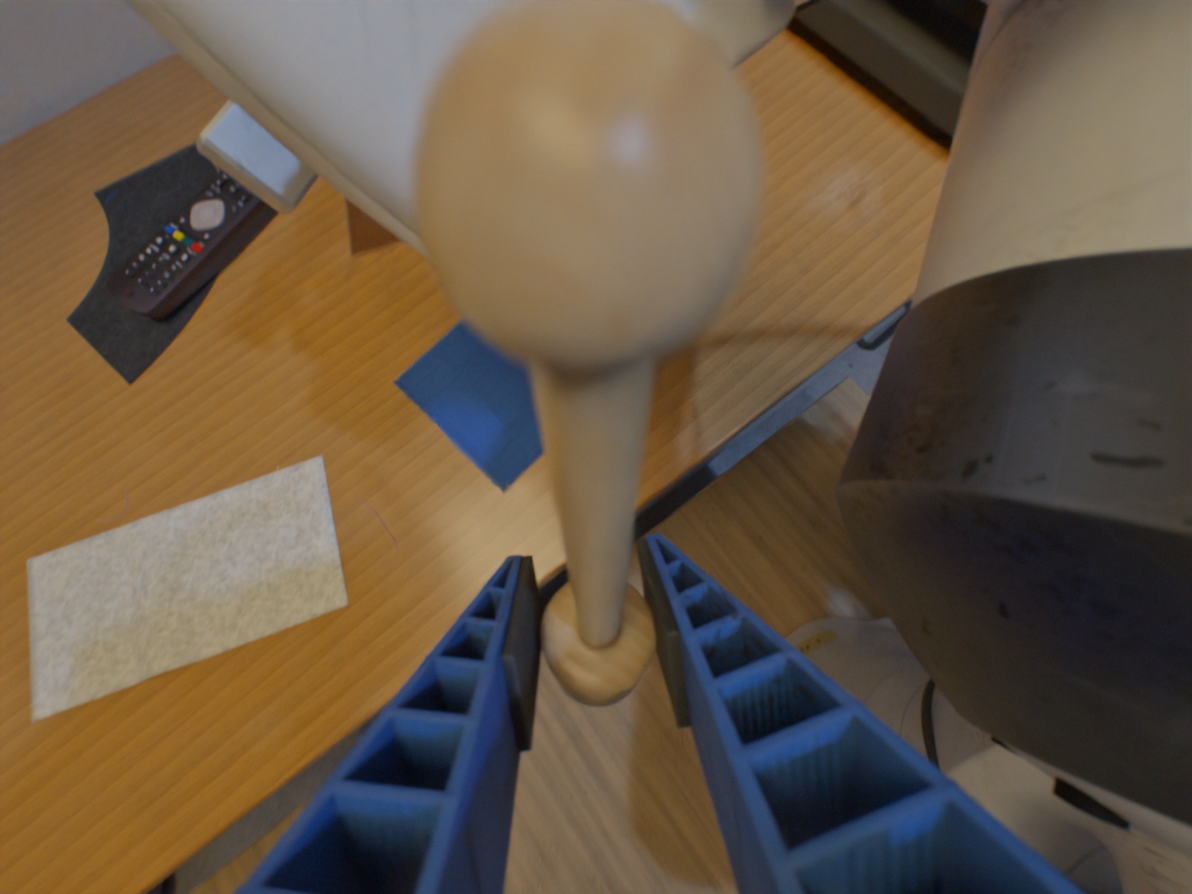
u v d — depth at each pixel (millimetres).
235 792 297
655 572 84
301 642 320
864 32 392
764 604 468
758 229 394
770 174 408
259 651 320
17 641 330
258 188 145
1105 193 53
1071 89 62
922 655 71
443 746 56
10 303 410
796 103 429
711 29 67
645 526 1114
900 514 62
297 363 380
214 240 390
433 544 334
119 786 301
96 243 423
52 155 455
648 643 83
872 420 76
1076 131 59
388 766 56
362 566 332
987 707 60
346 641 319
